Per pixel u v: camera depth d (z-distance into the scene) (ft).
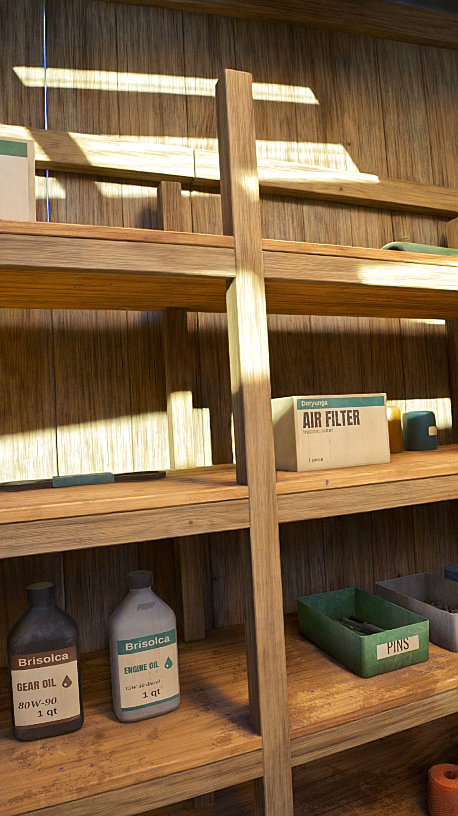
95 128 3.887
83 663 3.341
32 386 3.637
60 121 3.796
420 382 4.844
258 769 2.432
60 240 2.239
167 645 2.705
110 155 3.768
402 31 4.895
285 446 3.108
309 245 2.677
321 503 2.625
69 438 3.708
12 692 2.482
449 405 4.955
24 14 3.736
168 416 3.772
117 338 3.867
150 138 4.037
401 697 2.737
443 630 3.246
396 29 4.869
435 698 2.820
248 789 3.746
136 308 3.684
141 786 2.234
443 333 4.976
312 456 3.032
